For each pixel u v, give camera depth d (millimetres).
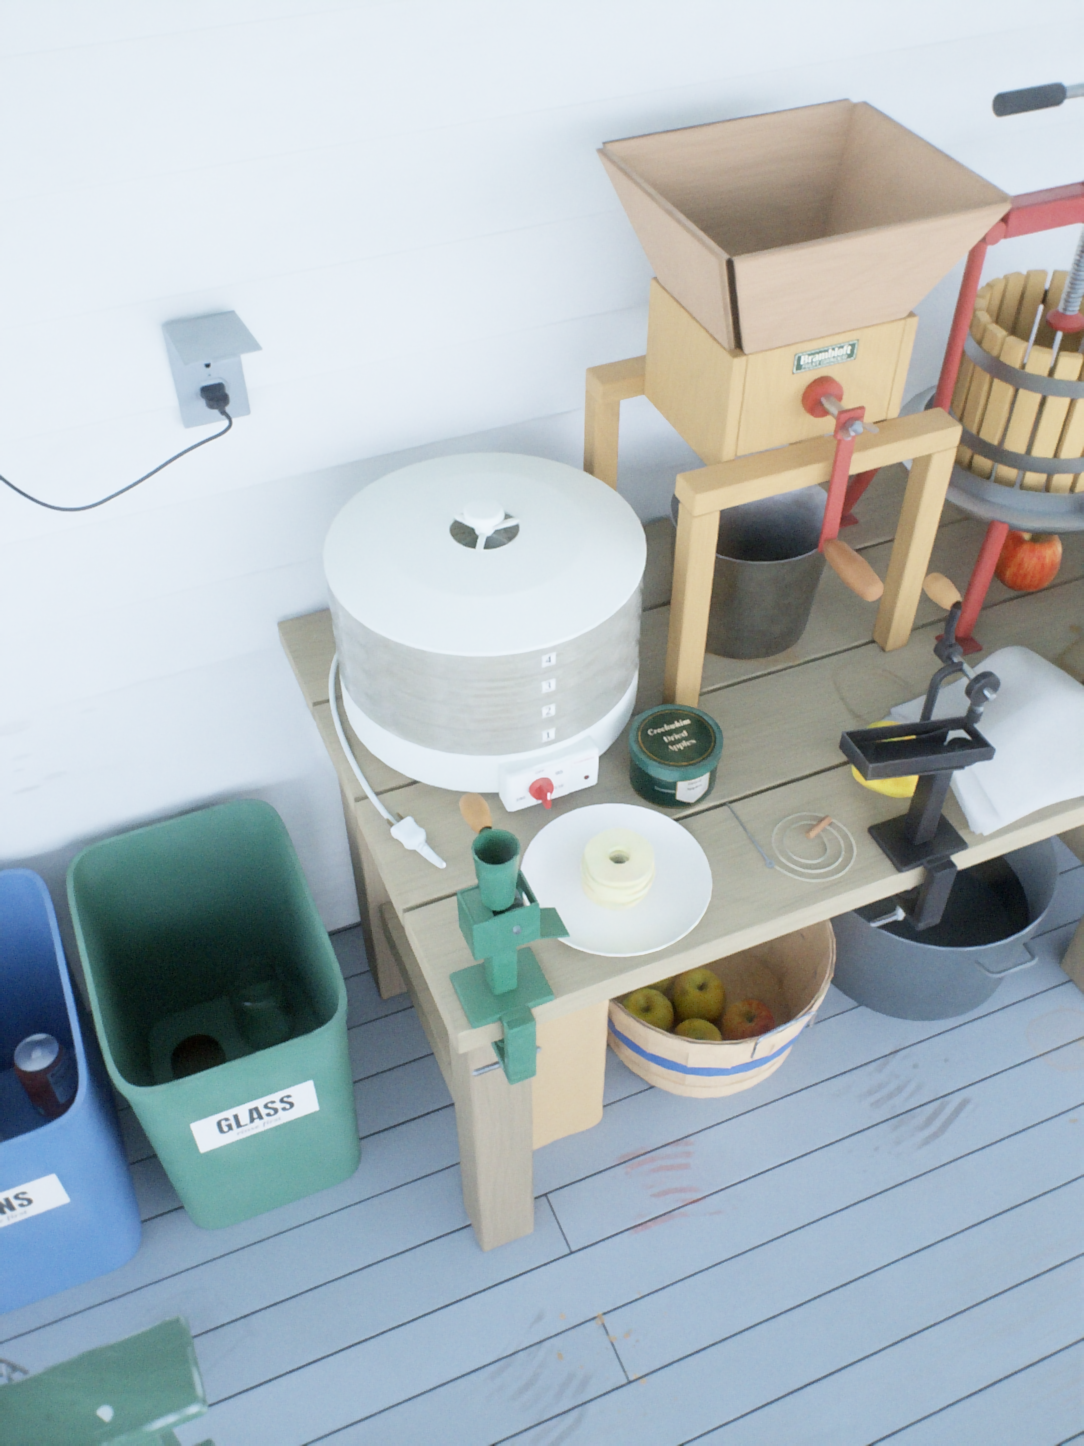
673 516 1525
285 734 1739
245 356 1367
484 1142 1494
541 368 1521
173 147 1205
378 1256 1686
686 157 1298
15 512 1380
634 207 1254
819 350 1261
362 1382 1582
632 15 1296
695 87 1374
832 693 1502
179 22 1140
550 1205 1731
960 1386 1575
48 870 1732
